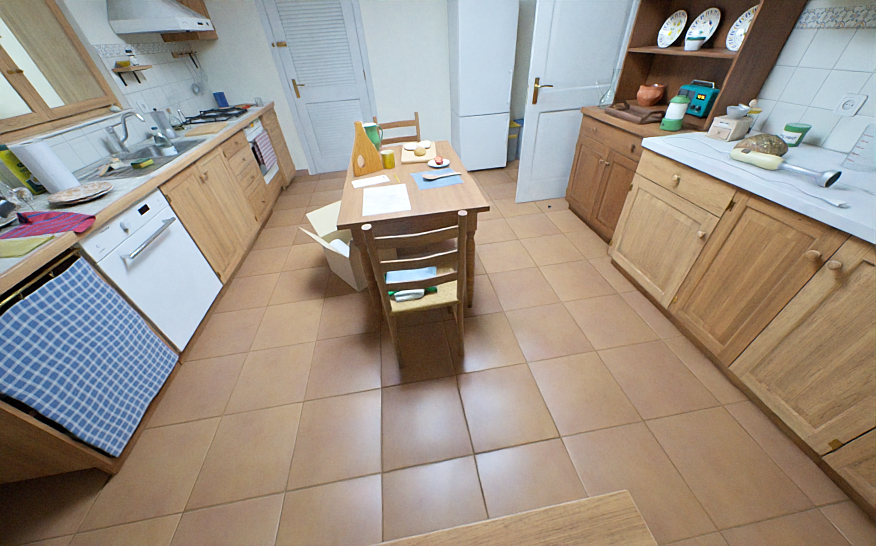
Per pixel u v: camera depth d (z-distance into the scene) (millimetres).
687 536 1078
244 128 2908
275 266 2517
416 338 1842
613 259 2262
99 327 1303
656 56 2254
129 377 1403
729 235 1372
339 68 3505
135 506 1245
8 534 1196
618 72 2525
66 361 1165
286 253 2662
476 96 3330
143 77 2491
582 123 2491
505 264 2360
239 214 2527
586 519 426
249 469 1329
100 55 2136
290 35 3266
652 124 1928
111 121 2148
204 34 2920
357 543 1114
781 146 1337
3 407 988
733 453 1270
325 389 1610
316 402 1555
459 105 3378
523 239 2618
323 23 3238
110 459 1286
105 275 1371
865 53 1288
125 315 1426
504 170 3889
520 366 1651
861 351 1007
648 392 1496
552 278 2200
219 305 2179
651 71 2315
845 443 1085
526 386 1558
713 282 1471
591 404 1466
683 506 1144
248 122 2867
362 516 1176
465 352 1742
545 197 3150
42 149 1485
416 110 3884
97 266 1339
